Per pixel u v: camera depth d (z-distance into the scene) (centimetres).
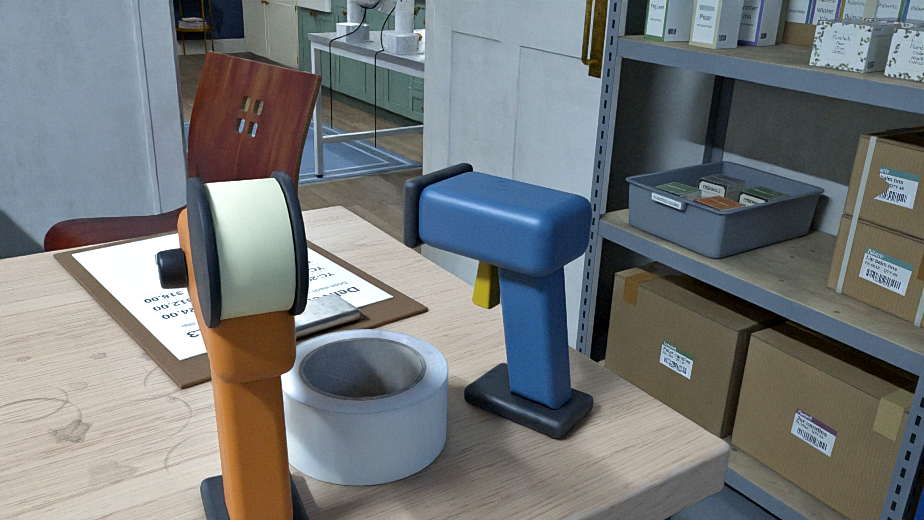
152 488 48.4
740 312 195.1
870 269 161.8
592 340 265.8
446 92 282.0
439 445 52.3
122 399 57.4
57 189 230.2
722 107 224.8
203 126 239.1
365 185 419.4
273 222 34.6
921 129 165.1
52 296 72.6
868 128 192.2
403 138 519.6
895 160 153.8
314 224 93.2
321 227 92.3
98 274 76.3
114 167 237.1
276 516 42.6
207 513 44.9
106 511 46.4
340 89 605.4
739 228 184.0
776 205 189.0
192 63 770.6
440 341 67.4
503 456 52.8
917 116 182.3
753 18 183.9
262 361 37.7
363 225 93.5
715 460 54.5
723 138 226.5
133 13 224.5
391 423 48.2
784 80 157.0
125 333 66.6
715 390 194.9
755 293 171.7
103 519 45.7
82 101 226.5
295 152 210.4
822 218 206.4
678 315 200.1
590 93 219.2
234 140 229.6
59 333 66.2
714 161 230.5
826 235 203.1
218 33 834.0
